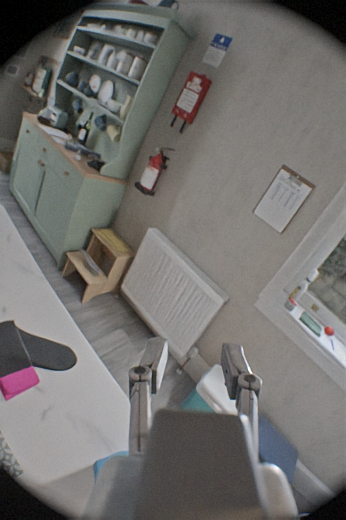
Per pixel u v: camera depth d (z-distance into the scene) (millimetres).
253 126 1381
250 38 1295
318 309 1569
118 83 1874
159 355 132
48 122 2040
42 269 1890
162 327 1812
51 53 2466
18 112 2916
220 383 1502
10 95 2681
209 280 1627
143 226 1961
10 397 388
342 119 1118
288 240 1364
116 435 446
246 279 1535
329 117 1152
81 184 1634
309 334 1332
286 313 1392
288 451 1349
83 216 1824
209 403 1425
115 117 1643
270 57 1257
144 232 1963
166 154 1747
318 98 1164
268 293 1453
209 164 1571
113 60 1664
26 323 524
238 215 1509
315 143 1212
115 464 57
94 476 368
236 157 1466
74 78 1956
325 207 1233
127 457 60
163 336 1817
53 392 444
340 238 1446
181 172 1697
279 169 1327
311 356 1353
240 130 1427
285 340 1444
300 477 1452
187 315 1672
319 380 1354
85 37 1924
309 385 1390
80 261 1872
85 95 1869
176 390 1694
